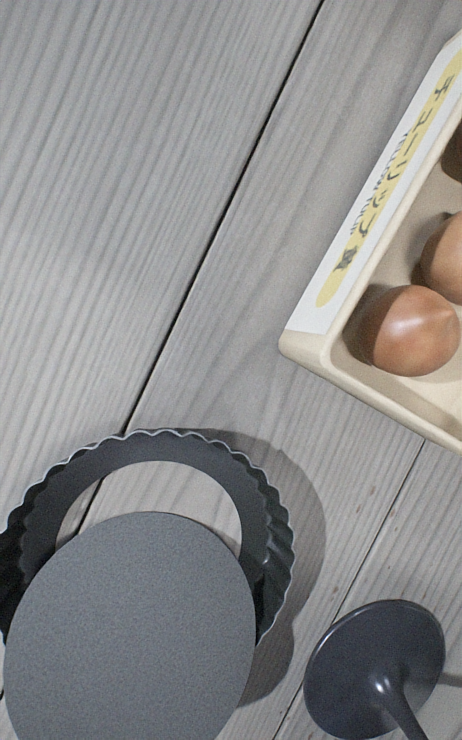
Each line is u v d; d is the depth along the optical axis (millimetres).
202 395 167
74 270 149
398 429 190
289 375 174
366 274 126
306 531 188
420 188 125
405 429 191
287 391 175
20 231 143
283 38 151
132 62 142
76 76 139
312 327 141
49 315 149
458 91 128
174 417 166
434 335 141
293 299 168
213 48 147
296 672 200
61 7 135
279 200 161
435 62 160
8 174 139
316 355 130
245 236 160
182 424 167
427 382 185
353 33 156
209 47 146
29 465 156
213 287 161
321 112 159
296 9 151
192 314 161
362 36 157
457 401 190
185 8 143
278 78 153
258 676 195
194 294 159
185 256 156
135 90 144
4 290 145
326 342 127
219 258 159
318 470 184
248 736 200
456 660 222
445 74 145
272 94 154
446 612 214
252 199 158
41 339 150
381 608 199
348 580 197
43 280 147
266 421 175
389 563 201
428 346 143
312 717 201
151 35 142
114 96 142
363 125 163
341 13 154
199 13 144
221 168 154
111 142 145
